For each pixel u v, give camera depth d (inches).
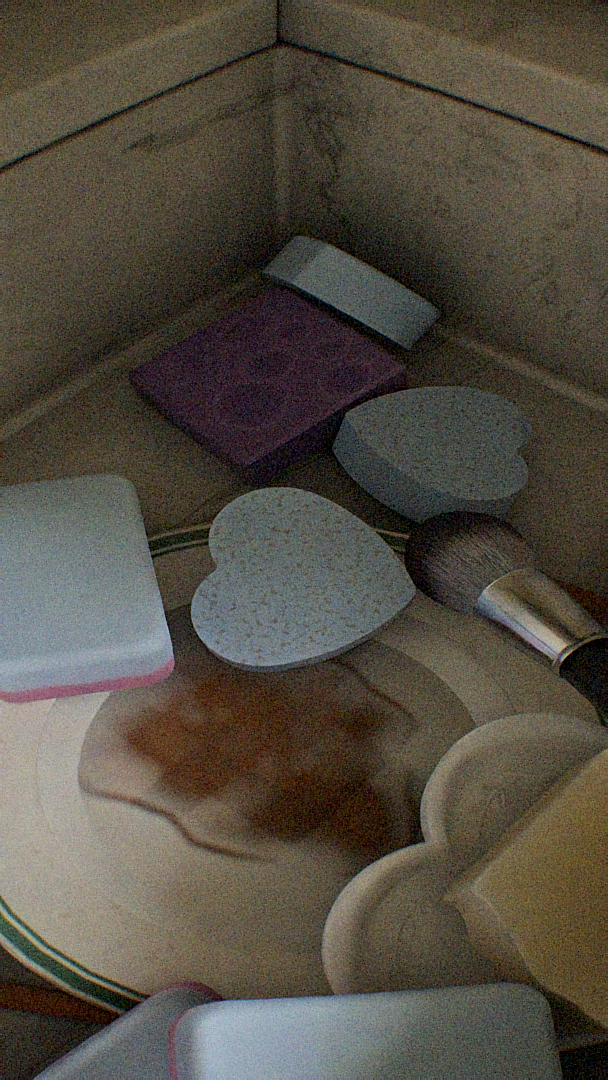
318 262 17.69
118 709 15.34
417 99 16.09
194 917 13.43
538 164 15.74
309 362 17.78
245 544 15.27
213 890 13.78
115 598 14.37
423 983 12.00
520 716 13.44
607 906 11.36
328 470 18.16
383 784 14.66
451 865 12.77
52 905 13.18
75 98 14.52
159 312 19.75
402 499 16.67
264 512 15.40
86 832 14.14
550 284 17.61
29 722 14.78
